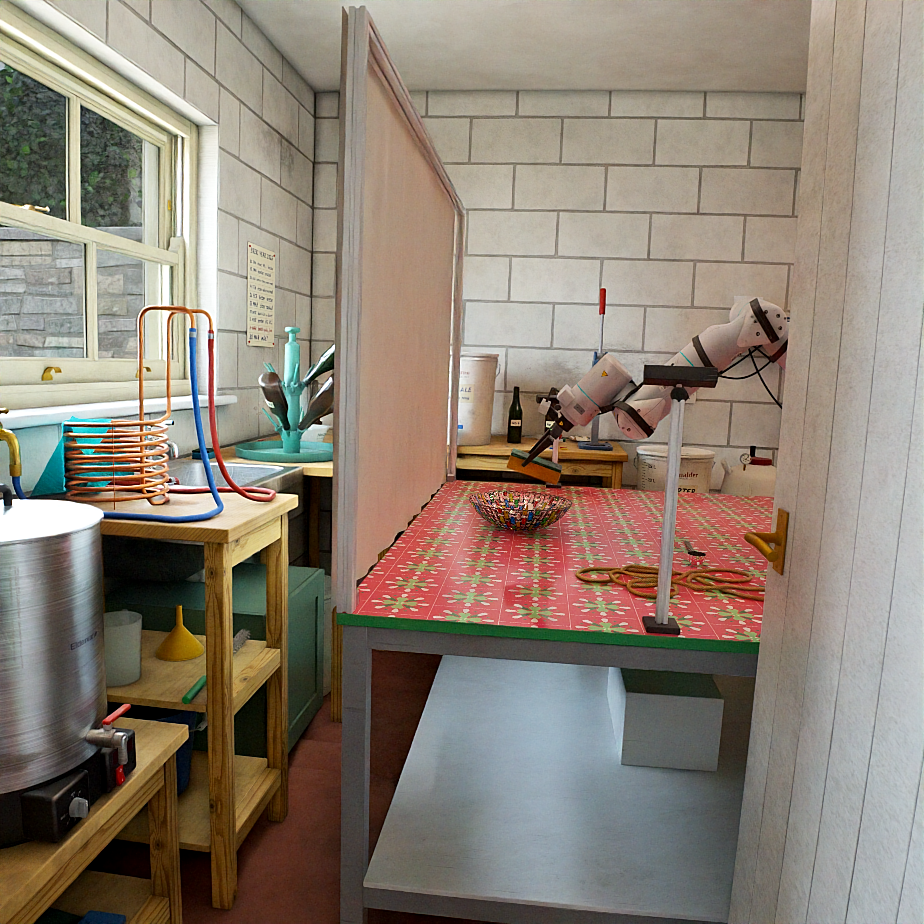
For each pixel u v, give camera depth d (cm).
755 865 119.0
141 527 154.4
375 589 151.7
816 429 104.5
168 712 194.3
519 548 190.7
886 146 85.8
